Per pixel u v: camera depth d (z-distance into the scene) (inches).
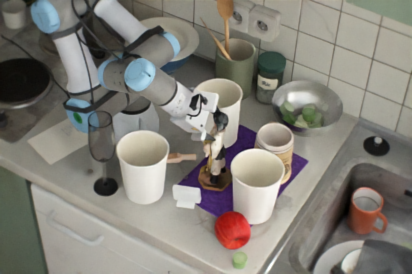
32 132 74.03
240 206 65.47
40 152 72.09
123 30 64.09
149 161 69.26
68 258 77.23
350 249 72.63
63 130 74.30
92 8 64.76
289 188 70.01
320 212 68.30
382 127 75.57
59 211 72.06
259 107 77.72
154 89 58.79
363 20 69.37
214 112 65.30
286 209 68.21
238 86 71.42
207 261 63.84
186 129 64.00
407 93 71.71
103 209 67.48
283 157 67.73
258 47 78.27
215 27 79.72
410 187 72.10
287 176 70.14
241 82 76.44
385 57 70.57
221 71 75.97
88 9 65.01
